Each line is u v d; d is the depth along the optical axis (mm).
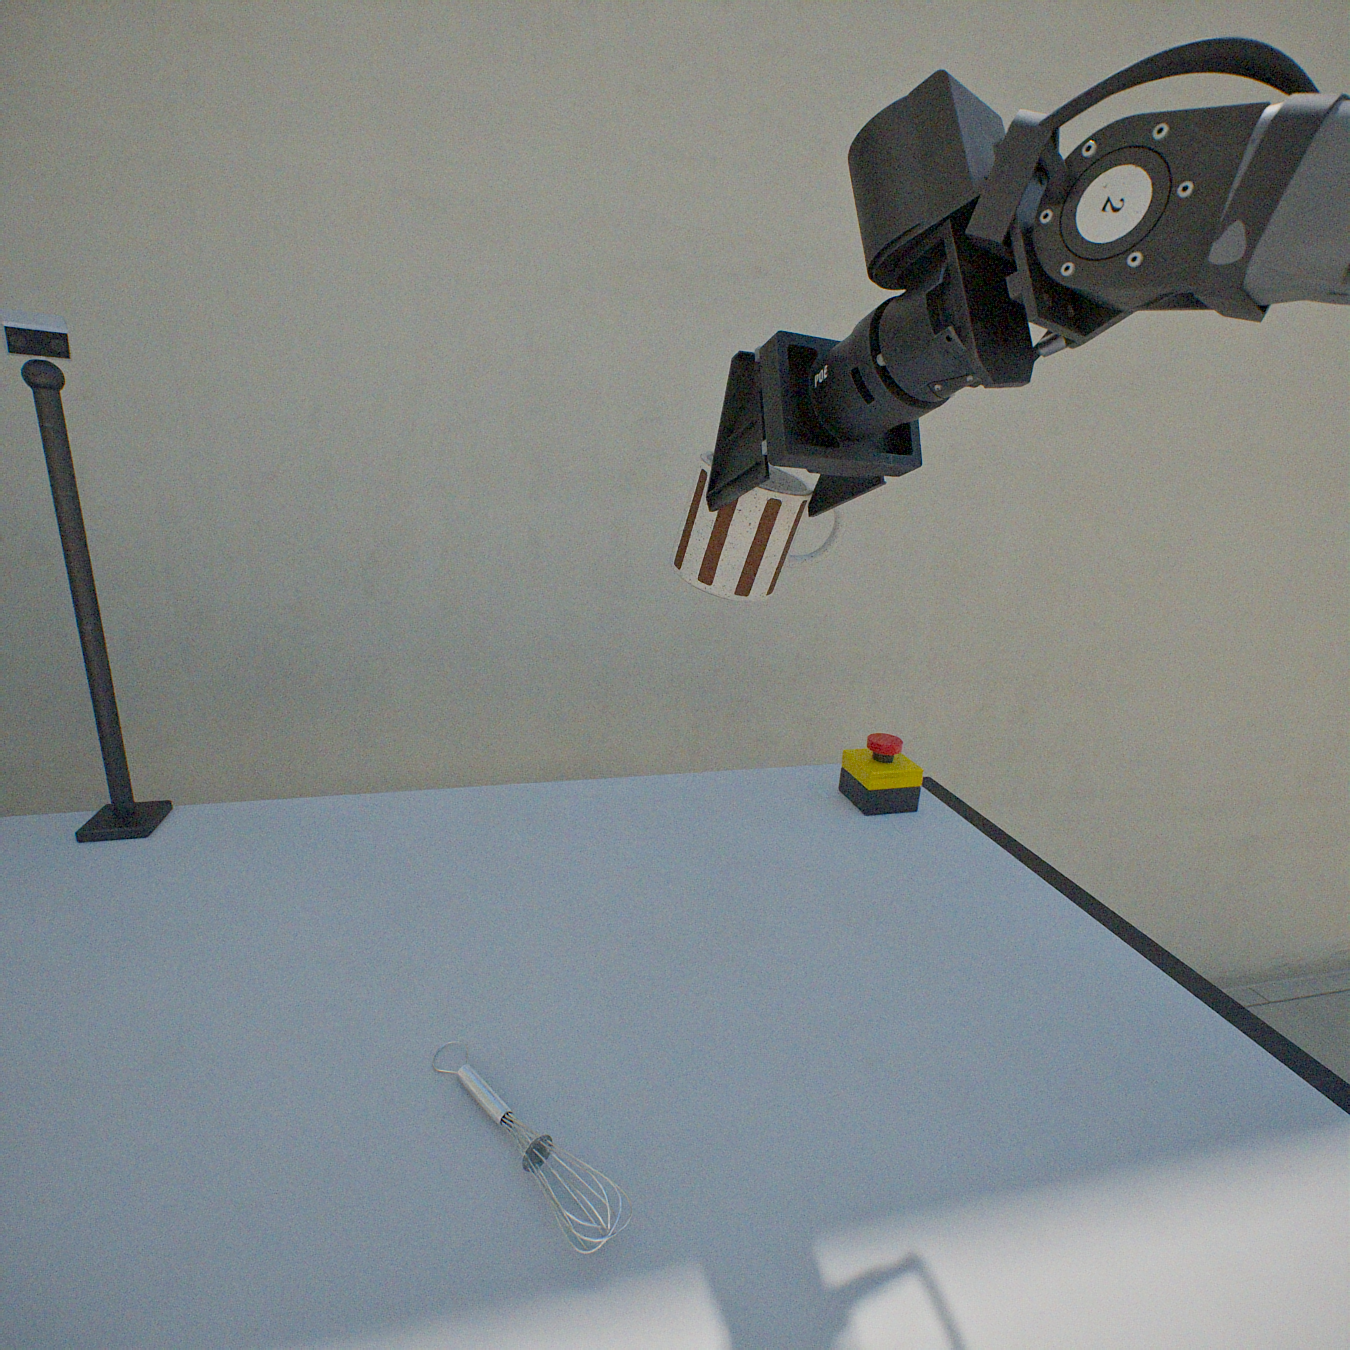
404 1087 438
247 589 954
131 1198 367
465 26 837
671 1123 423
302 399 906
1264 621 1370
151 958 536
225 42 793
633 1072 456
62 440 611
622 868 683
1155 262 271
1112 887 1480
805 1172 397
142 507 900
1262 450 1258
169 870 646
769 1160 403
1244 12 1036
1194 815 1475
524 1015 499
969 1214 379
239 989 510
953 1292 342
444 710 1060
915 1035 497
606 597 1067
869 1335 324
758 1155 406
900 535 1147
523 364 952
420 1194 376
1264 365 1210
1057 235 293
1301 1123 443
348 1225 359
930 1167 403
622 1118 424
